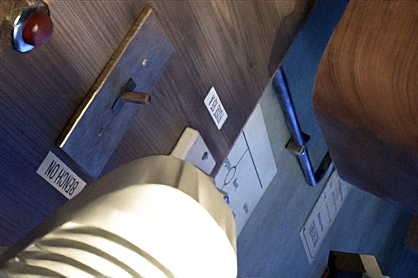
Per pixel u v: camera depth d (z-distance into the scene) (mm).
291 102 926
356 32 698
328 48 704
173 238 117
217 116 739
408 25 683
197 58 654
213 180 693
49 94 488
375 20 696
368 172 801
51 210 544
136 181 124
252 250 1102
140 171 128
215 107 726
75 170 551
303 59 973
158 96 619
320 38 999
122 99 553
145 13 543
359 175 828
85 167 549
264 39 769
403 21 686
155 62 579
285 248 1261
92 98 523
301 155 1042
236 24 696
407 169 727
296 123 976
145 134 625
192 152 683
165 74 614
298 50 944
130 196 121
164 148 666
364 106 687
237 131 802
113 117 556
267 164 995
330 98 706
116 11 518
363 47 690
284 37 814
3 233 504
